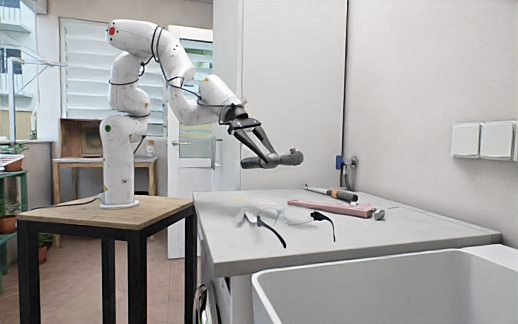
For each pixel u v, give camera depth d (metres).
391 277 0.549
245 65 1.108
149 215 0.915
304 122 1.196
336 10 1.205
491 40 0.669
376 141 1.053
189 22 3.578
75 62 3.329
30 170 2.787
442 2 0.793
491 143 0.654
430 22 0.830
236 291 0.473
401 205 0.909
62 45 3.231
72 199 3.275
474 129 0.691
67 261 2.541
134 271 0.829
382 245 0.553
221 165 1.456
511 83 0.629
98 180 3.396
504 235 0.642
